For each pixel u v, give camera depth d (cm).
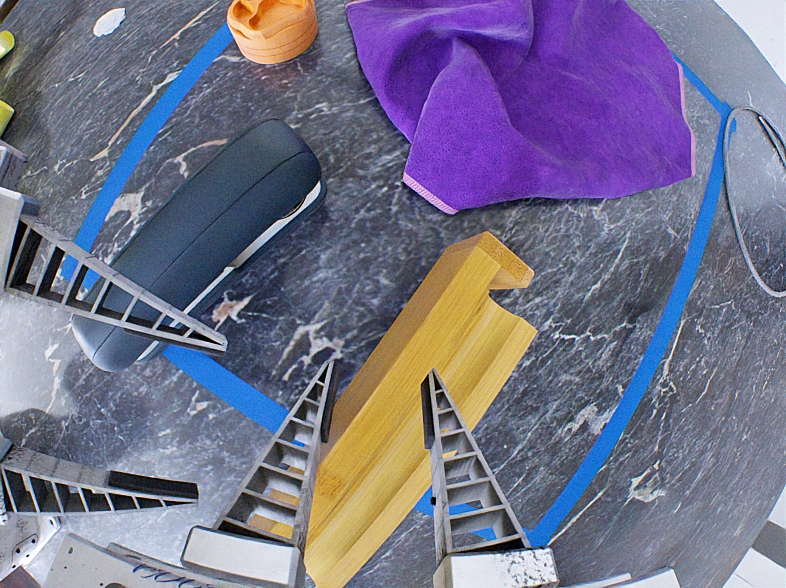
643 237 20.9
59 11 17.3
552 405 20.4
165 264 12.9
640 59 20.9
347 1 19.4
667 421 21.2
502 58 19.5
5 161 5.6
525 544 7.3
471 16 15.9
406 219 19.7
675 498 21.4
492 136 17.0
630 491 21.0
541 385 20.3
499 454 20.1
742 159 22.1
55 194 17.8
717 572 22.4
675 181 20.5
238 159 12.7
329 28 19.3
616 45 20.6
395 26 16.8
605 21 20.5
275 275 19.2
